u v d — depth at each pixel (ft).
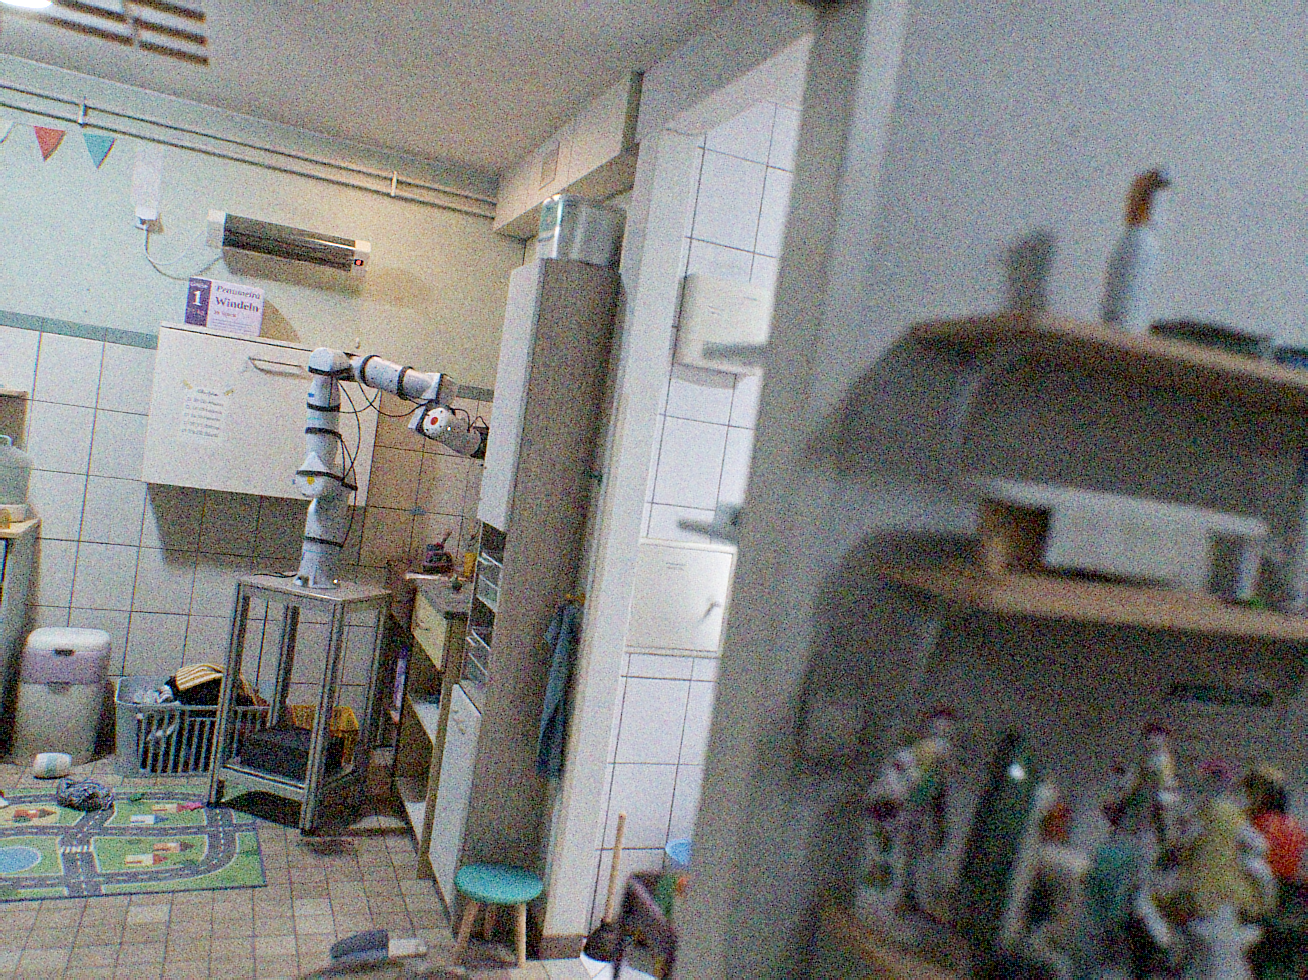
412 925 9.662
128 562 13.212
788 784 4.339
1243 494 5.157
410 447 14.372
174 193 13.040
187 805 11.538
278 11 9.542
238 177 13.288
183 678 12.634
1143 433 4.886
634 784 9.938
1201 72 4.815
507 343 10.148
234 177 13.272
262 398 13.034
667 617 9.891
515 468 9.439
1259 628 4.248
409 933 9.499
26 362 12.621
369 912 9.788
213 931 9.077
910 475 4.429
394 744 14.656
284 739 11.746
